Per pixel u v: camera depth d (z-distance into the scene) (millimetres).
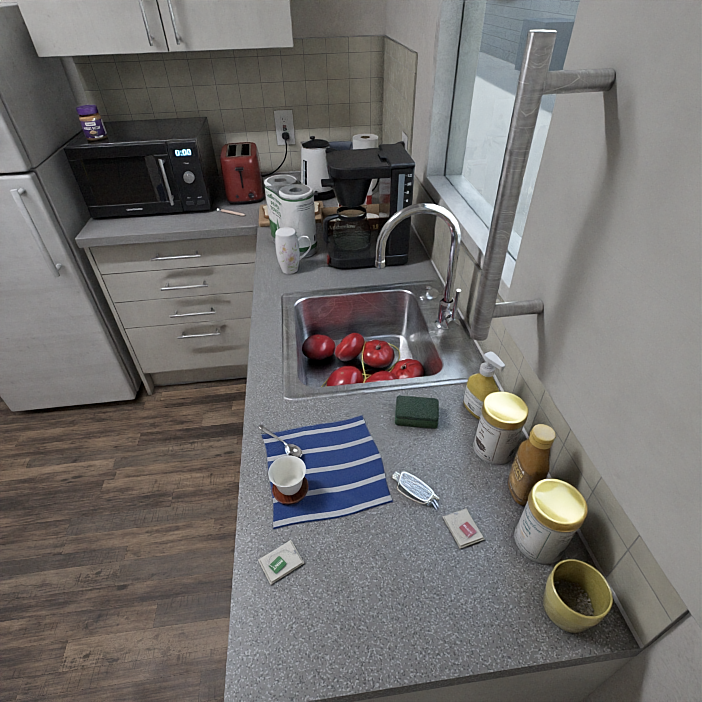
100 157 1731
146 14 1585
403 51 1677
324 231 1495
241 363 2316
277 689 639
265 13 1624
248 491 884
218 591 1612
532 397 935
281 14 1632
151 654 1467
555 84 205
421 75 1510
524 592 731
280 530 821
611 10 206
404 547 792
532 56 197
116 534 1785
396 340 1506
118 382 2208
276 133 2166
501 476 898
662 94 182
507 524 821
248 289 2044
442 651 670
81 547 1747
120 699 1378
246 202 1980
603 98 216
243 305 2095
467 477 898
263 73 2007
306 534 814
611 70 207
